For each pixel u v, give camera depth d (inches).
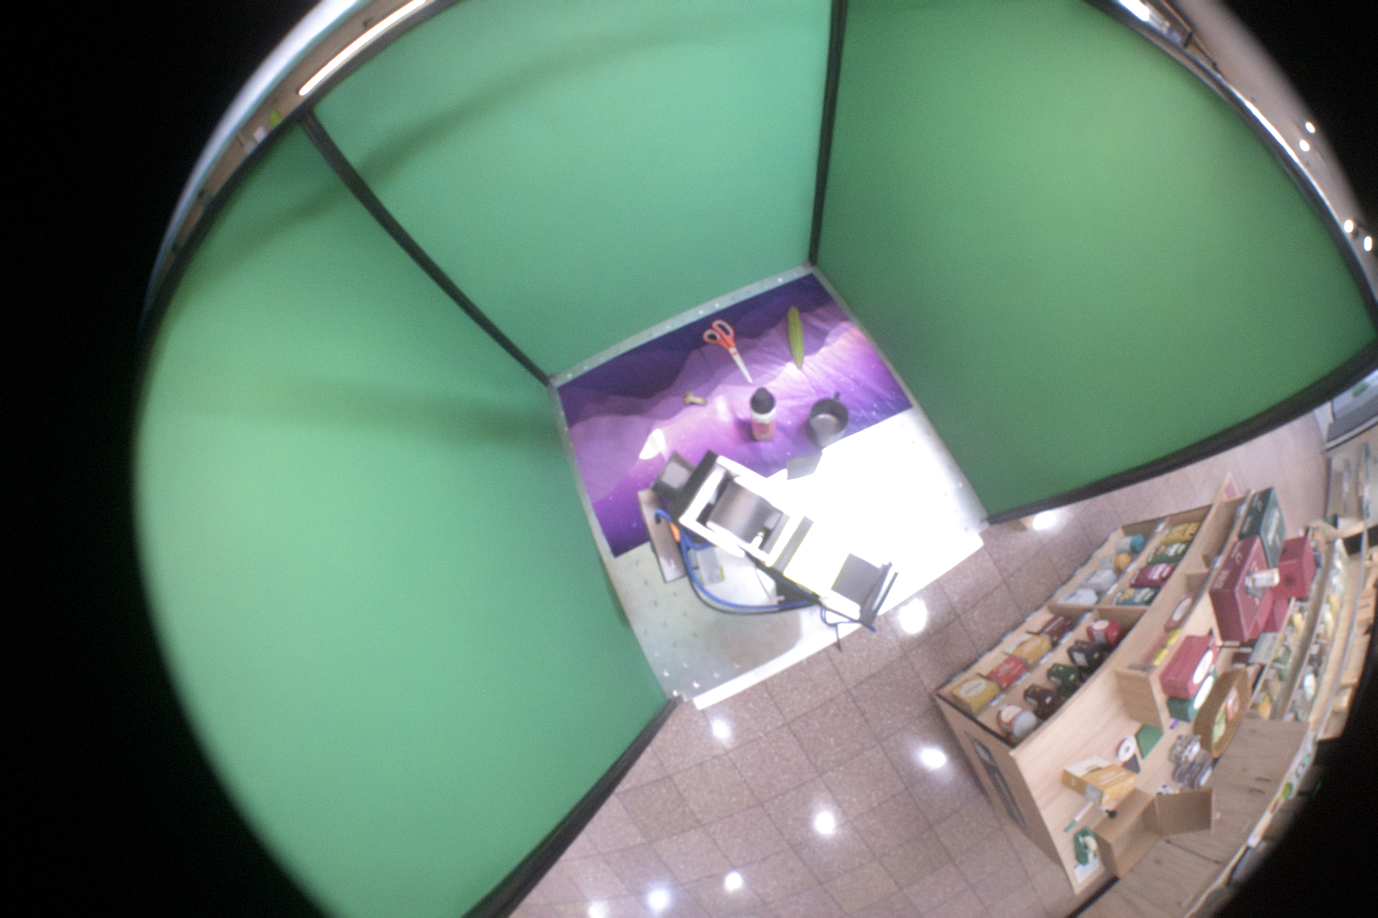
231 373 4.23
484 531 17.43
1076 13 5.96
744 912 44.03
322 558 7.06
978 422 29.07
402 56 7.08
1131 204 10.29
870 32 15.73
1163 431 13.76
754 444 35.11
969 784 52.79
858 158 25.30
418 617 10.41
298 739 3.20
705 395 36.77
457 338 21.74
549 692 15.70
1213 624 26.34
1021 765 28.99
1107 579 54.21
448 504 15.32
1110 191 10.88
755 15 15.01
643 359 38.04
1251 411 8.50
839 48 18.47
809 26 16.72
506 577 17.50
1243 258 6.49
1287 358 6.00
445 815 6.22
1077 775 25.81
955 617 63.18
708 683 28.99
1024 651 51.94
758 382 37.20
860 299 37.10
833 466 34.71
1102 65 7.05
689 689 28.80
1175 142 6.63
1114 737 28.70
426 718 8.21
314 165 7.30
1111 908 26.18
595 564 29.87
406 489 12.67
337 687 5.52
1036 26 8.03
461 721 9.62
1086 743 28.96
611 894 44.04
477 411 21.58
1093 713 30.10
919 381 34.60
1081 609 49.83
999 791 41.63
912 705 58.47
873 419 36.08
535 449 28.58
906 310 31.03
